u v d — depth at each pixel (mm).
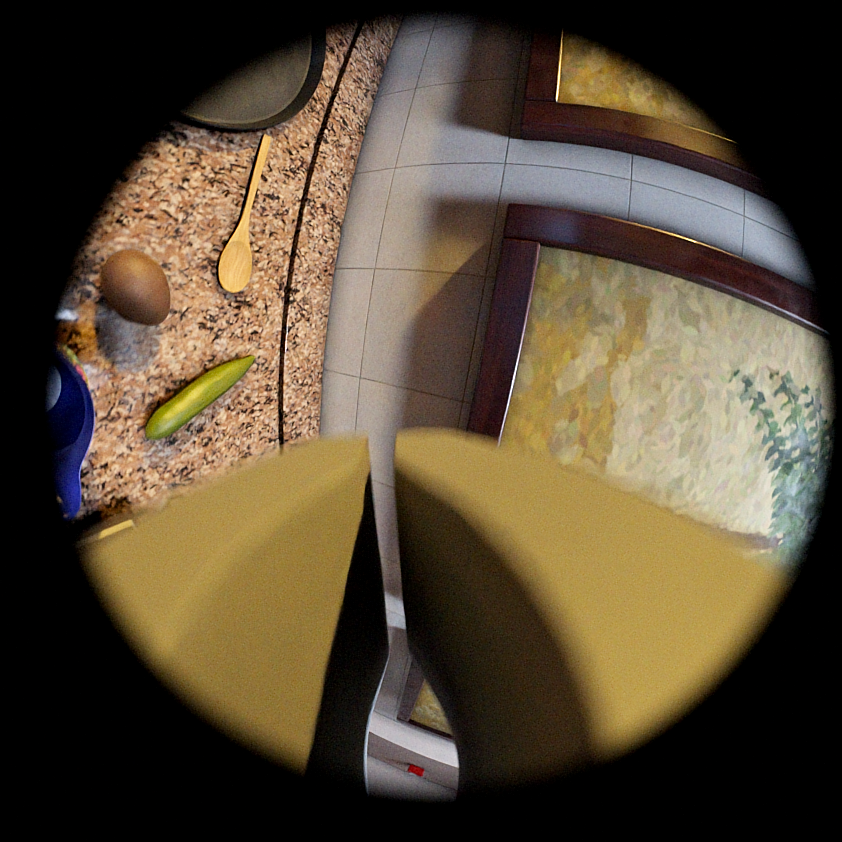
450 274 384
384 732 756
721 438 279
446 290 391
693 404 288
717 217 235
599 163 277
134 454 191
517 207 299
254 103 180
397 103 339
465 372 407
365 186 394
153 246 165
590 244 281
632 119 214
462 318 392
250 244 272
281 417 418
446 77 302
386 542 530
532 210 294
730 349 255
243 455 347
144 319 159
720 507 290
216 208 211
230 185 213
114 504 168
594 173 284
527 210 296
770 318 222
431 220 374
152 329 191
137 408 190
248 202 235
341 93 279
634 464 330
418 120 338
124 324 161
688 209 249
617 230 266
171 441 235
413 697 619
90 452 145
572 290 317
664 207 262
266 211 273
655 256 257
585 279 308
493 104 297
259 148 217
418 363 429
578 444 353
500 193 334
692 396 287
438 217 370
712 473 290
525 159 309
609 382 324
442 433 64
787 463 238
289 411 427
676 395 295
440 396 428
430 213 372
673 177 244
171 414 207
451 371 414
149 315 160
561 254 311
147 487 207
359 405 481
